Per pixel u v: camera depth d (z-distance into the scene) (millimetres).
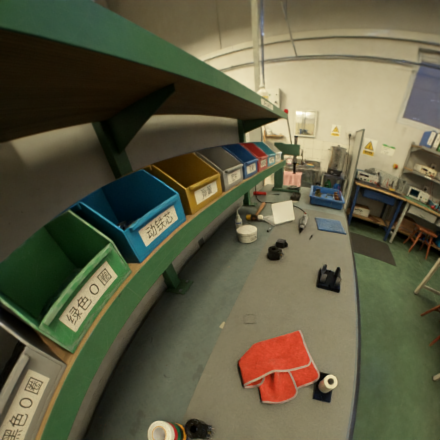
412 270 1791
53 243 172
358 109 1061
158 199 232
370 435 957
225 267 644
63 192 166
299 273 601
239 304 542
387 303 1510
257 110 341
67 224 135
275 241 719
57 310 109
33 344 98
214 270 639
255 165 434
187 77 94
